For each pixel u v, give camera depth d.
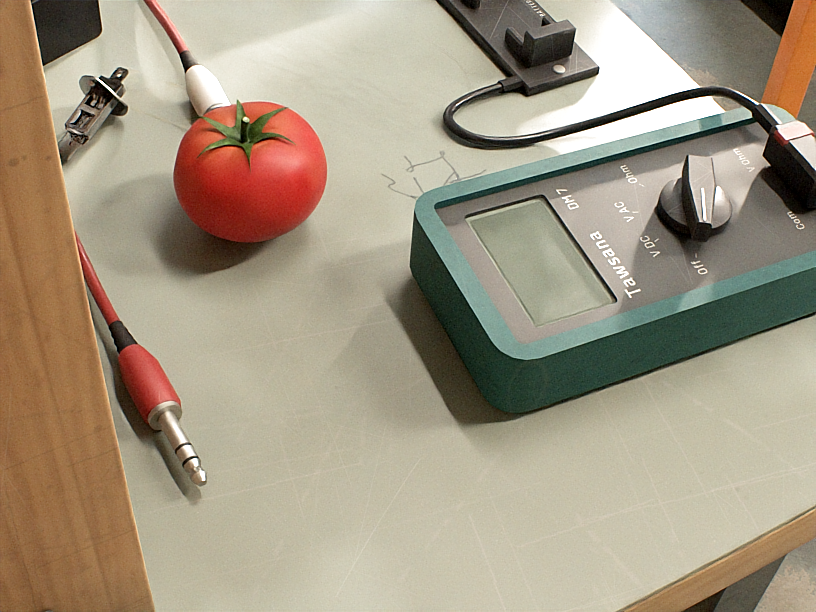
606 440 0.439
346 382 0.449
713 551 0.411
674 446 0.438
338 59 0.567
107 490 0.315
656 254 0.455
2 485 0.293
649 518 0.419
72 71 0.553
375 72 0.563
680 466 0.433
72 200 0.500
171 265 0.480
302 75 0.558
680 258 0.455
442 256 0.444
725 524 0.419
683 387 0.456
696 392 0.455
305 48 0.571
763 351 0.469
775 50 2.005
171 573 0.395
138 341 0.455
